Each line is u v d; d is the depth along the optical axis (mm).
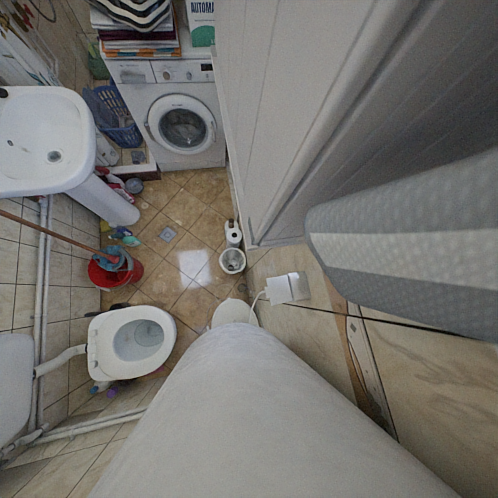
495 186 53
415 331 188
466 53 62
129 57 853
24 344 708
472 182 57
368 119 82
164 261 1477
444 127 96
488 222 57
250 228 277
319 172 117
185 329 1380
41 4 1217
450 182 62
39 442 759
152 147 1362
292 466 95
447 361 164
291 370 227
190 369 271
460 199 60
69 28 1474
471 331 86
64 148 885
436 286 84
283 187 138
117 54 816
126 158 1537
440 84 71
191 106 1081
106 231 1465
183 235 1542
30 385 714
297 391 172
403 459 118
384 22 52
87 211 1366
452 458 171
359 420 153
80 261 1225
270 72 128
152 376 1291
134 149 1563
